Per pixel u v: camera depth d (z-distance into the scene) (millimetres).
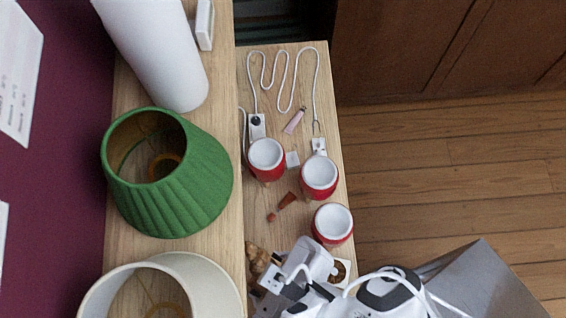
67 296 549
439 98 2099
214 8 819
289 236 1126
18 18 480
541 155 2000
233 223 682
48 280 507
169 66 614
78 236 593
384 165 1986
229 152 722
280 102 1257
